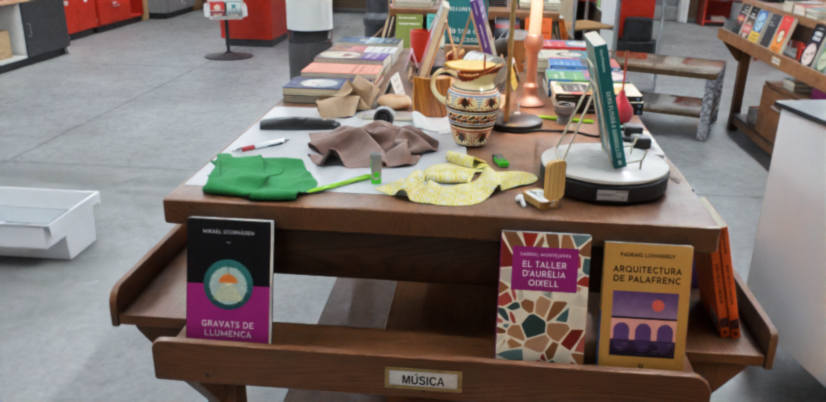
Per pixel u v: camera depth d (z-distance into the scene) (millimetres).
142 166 4113
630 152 1334
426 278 1255
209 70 6719
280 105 1824
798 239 2113
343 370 1140
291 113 1748
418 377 1131
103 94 5742
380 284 2566
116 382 2209
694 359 1243
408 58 2292
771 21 4251
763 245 2280
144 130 4803
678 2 10758
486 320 1726
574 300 1155
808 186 2062
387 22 3999
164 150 4402
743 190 3928
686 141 4802
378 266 1255
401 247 1238
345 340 1250
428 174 1299
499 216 1166
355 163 1390
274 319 2573
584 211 1190
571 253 1148
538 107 1856
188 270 1200
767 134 4404
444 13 1965
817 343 2048
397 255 1244
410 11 3897
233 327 1204
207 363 1159
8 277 2831
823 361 2026
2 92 5741
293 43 3866
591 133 1634
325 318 2340
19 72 6473
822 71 3489
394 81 1903
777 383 2269
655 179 1219
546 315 1161
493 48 2339
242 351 1145
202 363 1160
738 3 9310
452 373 1121
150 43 8074
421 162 1411
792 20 3977
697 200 1247
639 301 1152
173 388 2186
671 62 5021
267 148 1478
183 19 10004
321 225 1198
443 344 1244
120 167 4090
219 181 1233
